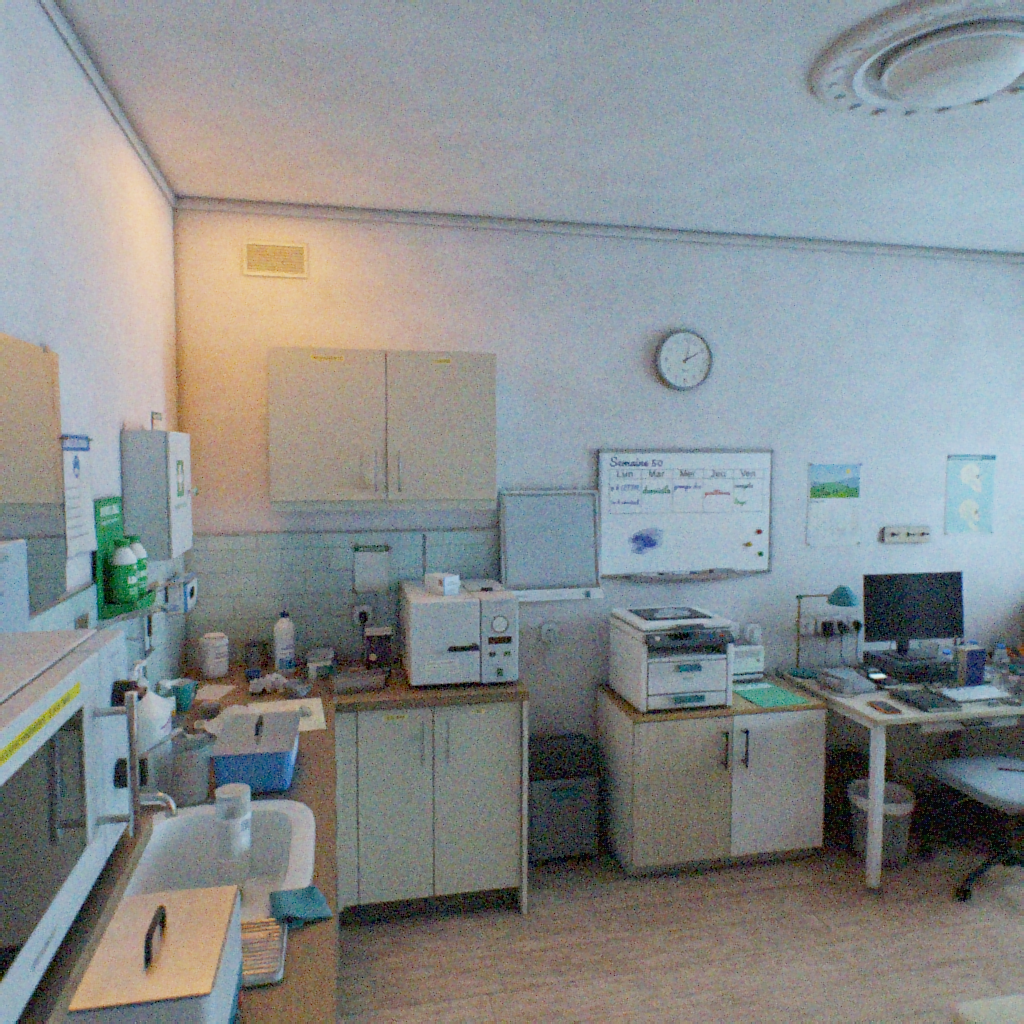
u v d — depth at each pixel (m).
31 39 1.706
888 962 2.802
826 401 3.899
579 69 2.141
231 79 2.202
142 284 2.676
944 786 4.188
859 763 3.817
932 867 3.451
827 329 3.874
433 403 3.163
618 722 3.443
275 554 3.371
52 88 1.831
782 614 3.926
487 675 3.064
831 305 3.870
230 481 3.323
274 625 3.390
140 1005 1.001
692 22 1.908
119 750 0.949
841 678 3.538
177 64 2.118
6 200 1.564
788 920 3.054
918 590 3.782
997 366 4.098
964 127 2.513
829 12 1.863
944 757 4.191
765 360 3.814
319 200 3.246
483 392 3.203
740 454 3.805
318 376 3.060
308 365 3.050
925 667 3.683
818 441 3.904
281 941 1.422
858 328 3.910
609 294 3.623
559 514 3.591
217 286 3.260
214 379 3.282
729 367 3.776
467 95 2.297
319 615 3.428
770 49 2.034
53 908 0.724
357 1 1.822
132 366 2.529
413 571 3.504
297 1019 1.256
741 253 3.750
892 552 4.038
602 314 3.623
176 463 2.497
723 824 3.380
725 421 3.790
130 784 0.858
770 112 2.406
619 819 3.446
